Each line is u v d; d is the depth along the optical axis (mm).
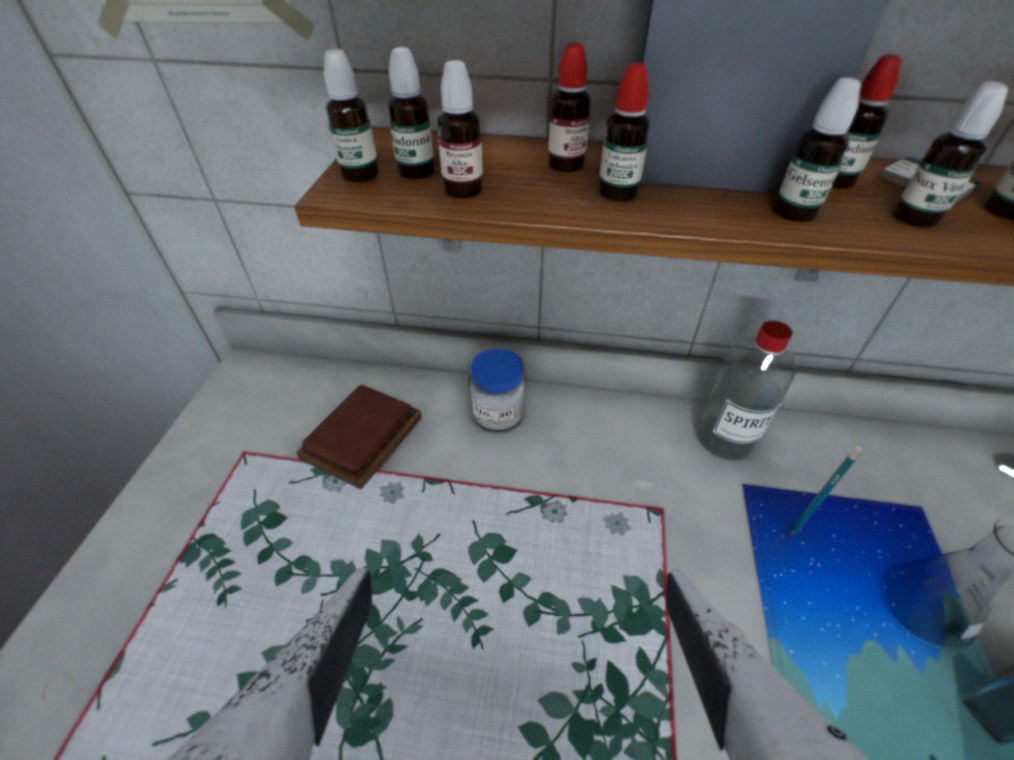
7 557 1104
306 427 703
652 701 481
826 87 381
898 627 525
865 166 476
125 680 494
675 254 407
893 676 495
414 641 517
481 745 458
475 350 734
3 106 592
